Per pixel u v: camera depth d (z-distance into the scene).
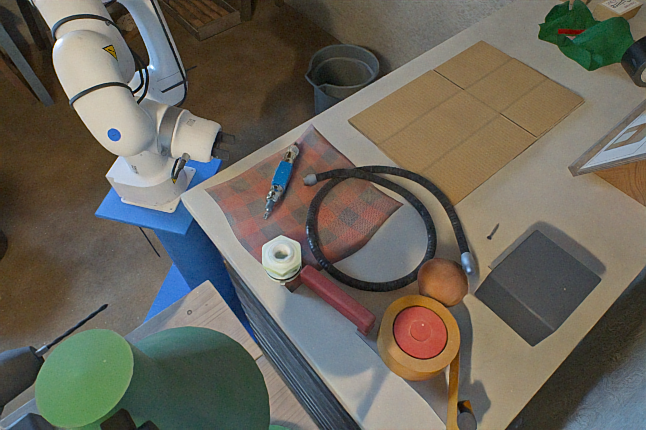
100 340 0.214
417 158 0.815
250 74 2.172
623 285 0.675
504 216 0.749
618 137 0.818
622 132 0.831
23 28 2.253
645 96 0.924
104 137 0.572
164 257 1.581
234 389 0.303
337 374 0.599
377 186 0.787
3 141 1.912
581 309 0.653
